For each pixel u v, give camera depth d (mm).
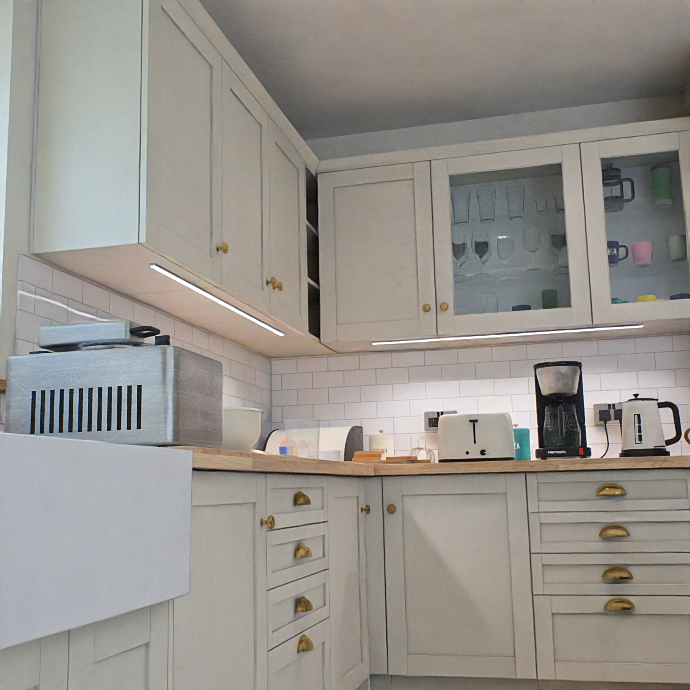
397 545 3161
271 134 3165
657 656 2897
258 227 2982
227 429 2160
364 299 3605
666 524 2951
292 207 3398
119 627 1397
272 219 3114
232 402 3490
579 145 3500
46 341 1903
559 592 2997
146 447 1399
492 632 3040
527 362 3708
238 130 2845
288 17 3057
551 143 3494
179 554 1500
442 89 3639
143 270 2383
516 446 3466
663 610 2906
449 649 3068
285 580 2231
